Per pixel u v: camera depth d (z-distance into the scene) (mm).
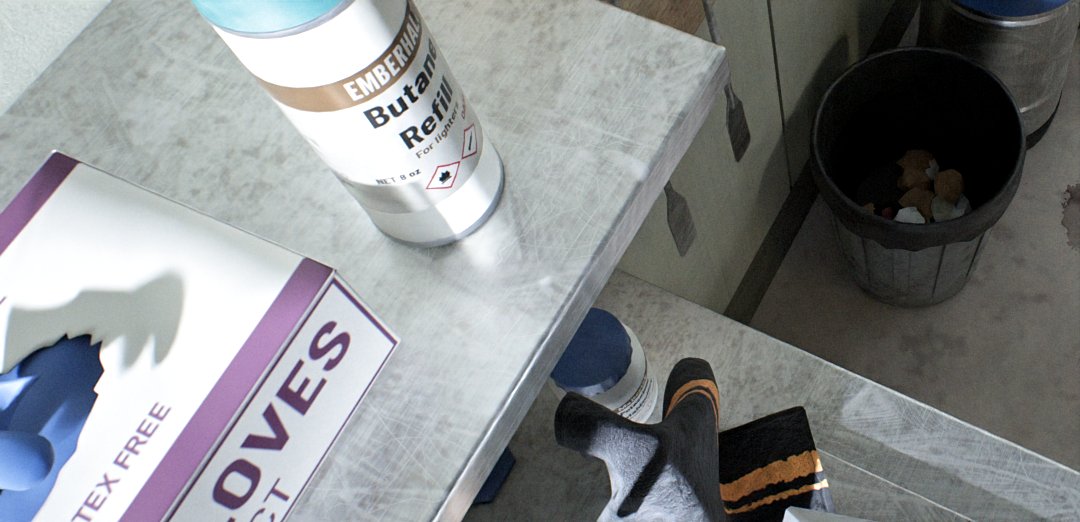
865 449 871
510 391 452
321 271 404
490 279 475
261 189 498
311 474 434
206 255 408
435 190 452
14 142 513
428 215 463
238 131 513
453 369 457
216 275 404
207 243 410
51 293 402
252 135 512
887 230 1571
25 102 523
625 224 494
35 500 372
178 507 369
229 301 399
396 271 478
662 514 703
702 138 1368
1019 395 1815
